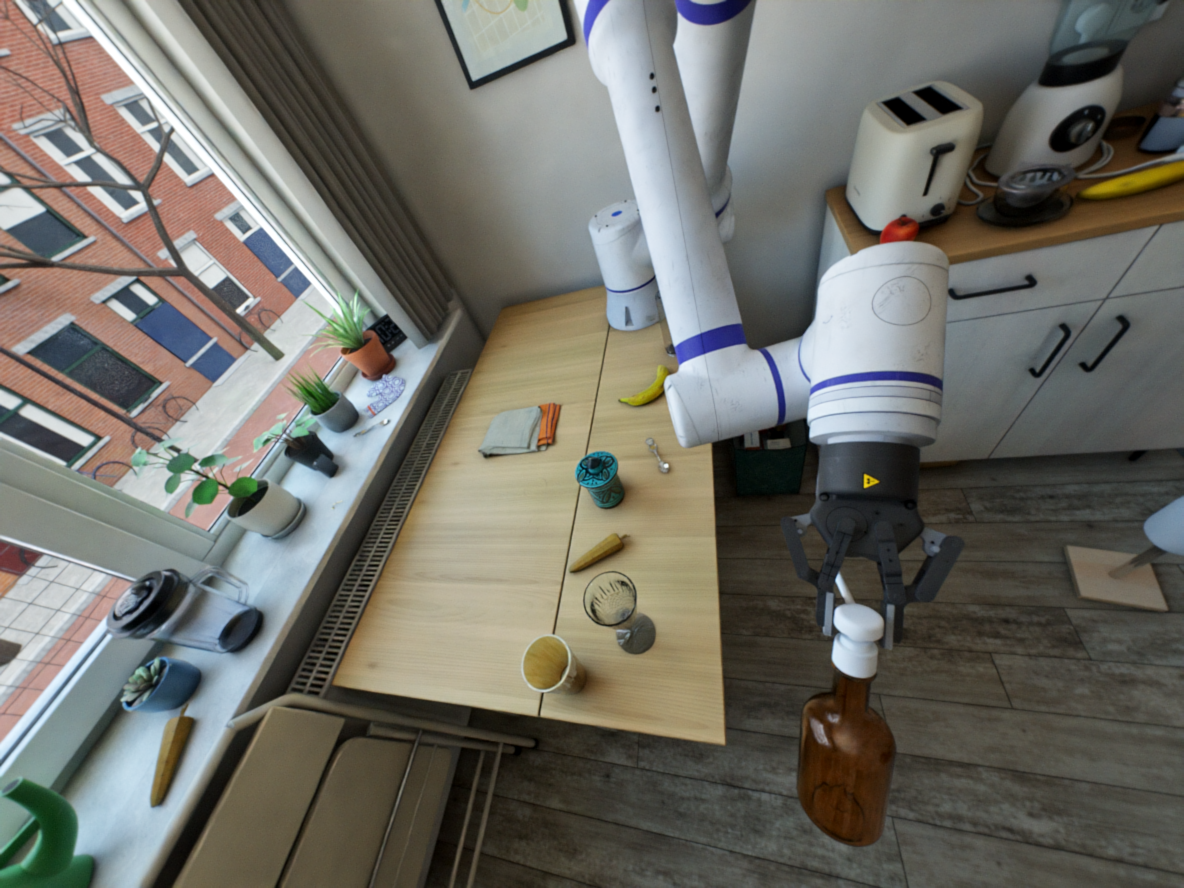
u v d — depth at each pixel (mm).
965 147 781
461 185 1250
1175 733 922
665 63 469
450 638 788
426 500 1043
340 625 915
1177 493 1178
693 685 617
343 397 1094
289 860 709
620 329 1226
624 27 467
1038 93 808
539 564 825
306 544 886
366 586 1028
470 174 1222
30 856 559
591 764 1218
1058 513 1235
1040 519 1240
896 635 341
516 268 1442
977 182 922
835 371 361
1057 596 1121
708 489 809
